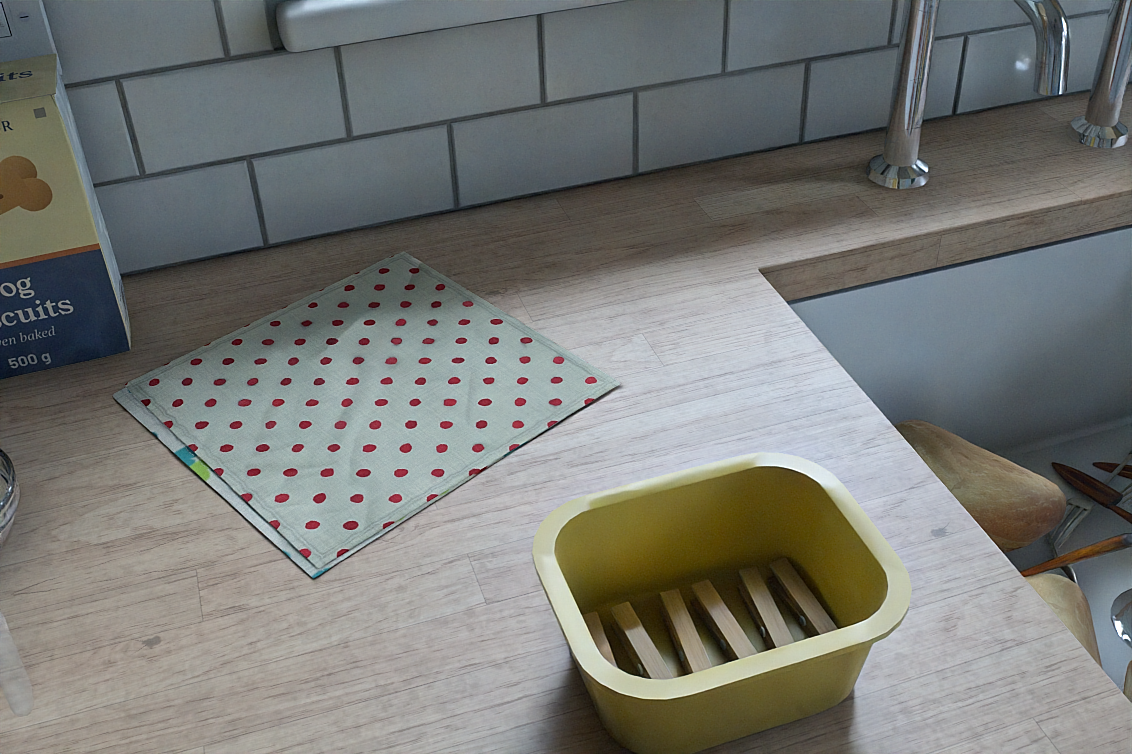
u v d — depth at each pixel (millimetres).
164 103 841
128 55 814
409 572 659
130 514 702
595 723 577
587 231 938
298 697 594
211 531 689
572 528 591
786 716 562
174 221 894
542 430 747
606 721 557
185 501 710
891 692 585
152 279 905
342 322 847
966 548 659
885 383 1007
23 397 795
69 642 626
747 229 933
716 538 630
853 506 588
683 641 593
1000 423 1087
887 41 1005
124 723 585
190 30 818
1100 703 574
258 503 703
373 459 731
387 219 951
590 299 863
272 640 624
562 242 926
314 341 830
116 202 871
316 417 765
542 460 728
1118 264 1016
